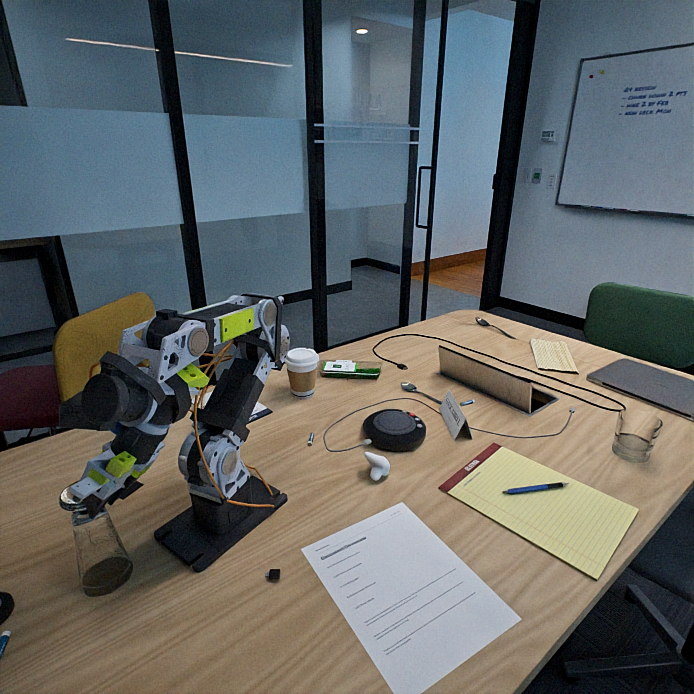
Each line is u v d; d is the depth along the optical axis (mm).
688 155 2919
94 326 1374
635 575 1590
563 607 674
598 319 1988
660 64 2917
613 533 797
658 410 1184
